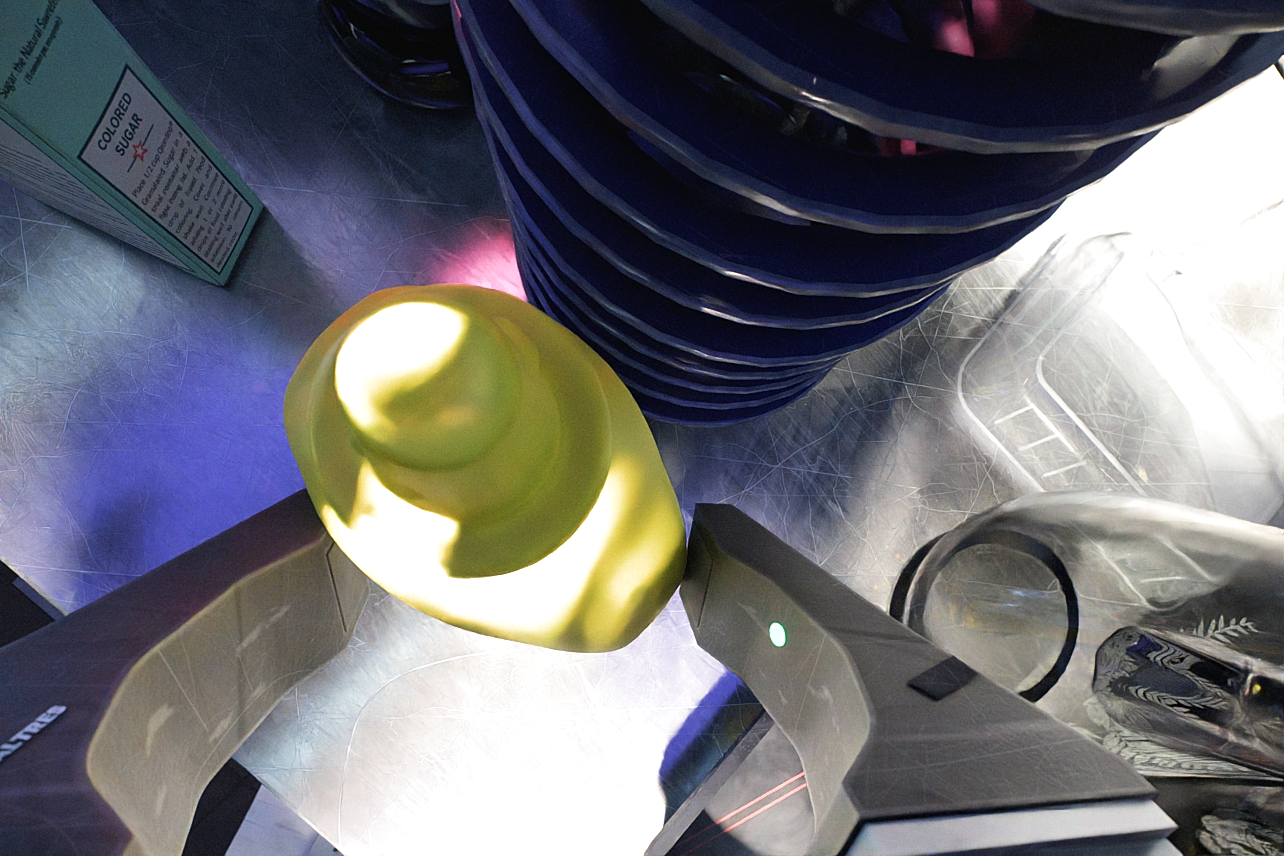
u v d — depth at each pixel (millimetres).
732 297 123
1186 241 288
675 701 255
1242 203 292
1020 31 126
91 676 64
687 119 81
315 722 232
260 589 86
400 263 231
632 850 254
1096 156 91
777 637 100
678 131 81
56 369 214
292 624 93
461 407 55
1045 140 68
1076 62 70
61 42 137
